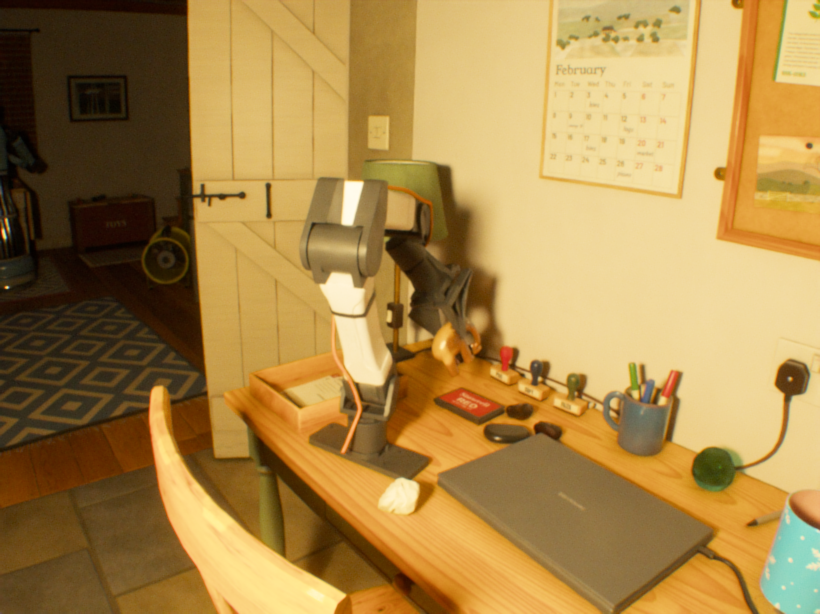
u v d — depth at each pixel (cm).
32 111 522.8
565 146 108.3
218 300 204.2
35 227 561.8
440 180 138.0
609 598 61.4
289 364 117.1
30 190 549.9
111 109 579.1
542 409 110.7
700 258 91.8
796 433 83.1
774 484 86.7
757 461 86.5
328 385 116.5
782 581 60.5
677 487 85.8
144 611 147.7
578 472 86.0
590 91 101.8
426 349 137.1
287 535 182.9
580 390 115.8
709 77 84.9
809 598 58.2
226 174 191.8
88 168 581.1
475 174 128.8
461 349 107.0
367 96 154.4
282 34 179.4
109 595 152.1
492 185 125.5
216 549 48.7
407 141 144.6
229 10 176.3
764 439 87.3
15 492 192.1
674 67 88.5
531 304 122.4
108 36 557.4
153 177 627.7
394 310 128.8
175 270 465.3
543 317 120.4
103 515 185.2
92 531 176.9
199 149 188.1
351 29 155.0
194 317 382.2
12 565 158.0
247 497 201.0
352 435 91.1
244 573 46.0
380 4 143.6
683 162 90.2
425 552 72.3
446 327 106.2
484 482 83.4
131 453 223.1
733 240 84.9
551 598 64.7
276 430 100.5
